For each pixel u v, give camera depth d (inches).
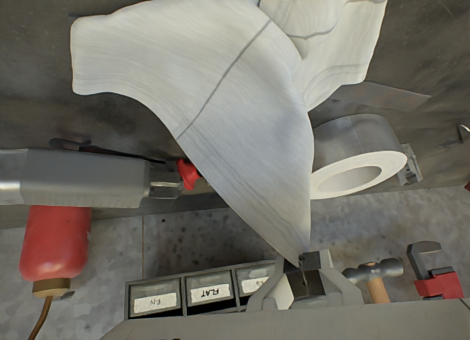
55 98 7.53
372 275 16.63
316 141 11.03
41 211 12.92
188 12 5.25
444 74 9.49
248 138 6.92
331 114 10.60
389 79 9.23
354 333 3.39
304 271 5.27
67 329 14.34
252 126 6.95
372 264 17.08
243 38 5.57
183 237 17.83
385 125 10.99
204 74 6.72
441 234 22.17
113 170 8.59
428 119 12.32
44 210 12.95
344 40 7.15
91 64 6.21
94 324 14.68
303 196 6.23
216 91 7.03
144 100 7.78
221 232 18.51
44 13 5.46
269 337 3.74
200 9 5.20
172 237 17.69
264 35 5.47
